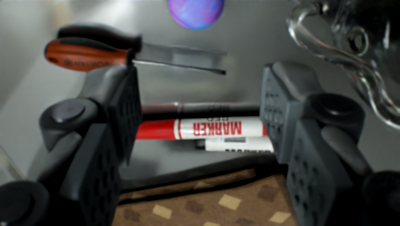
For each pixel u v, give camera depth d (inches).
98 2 8.78
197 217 15.00
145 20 9.10
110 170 2.32
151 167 14.11
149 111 11.69
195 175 14.18
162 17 8.99
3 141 14.25
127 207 15.25
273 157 12.80
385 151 11.94
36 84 11.29
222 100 10.97
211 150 11.80
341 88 10.04
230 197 13.52
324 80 9.90
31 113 12.48
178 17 7.54
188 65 10.09
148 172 14.41
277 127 2.90
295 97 2.60
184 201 14.25
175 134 11.26
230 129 10.93
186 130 11.15
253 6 8.46
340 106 2.37
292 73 2.91
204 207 14.31
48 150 2.34
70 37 9.29
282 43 9.17
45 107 12.13
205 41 9.42
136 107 3.20
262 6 8.43
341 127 2.21
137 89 3.28
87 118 2.30
